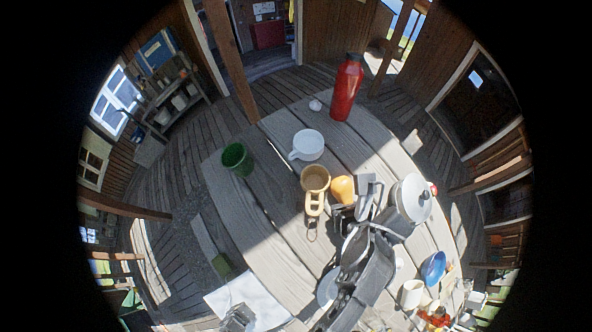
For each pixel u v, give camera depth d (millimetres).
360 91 1596
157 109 1041
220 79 1229
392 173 430
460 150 1444
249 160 366
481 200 1130
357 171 414
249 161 367
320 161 421
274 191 393
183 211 1071
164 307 578
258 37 1794
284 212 377
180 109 1206
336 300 127
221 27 206
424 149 1341
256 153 428
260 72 1746
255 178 403
